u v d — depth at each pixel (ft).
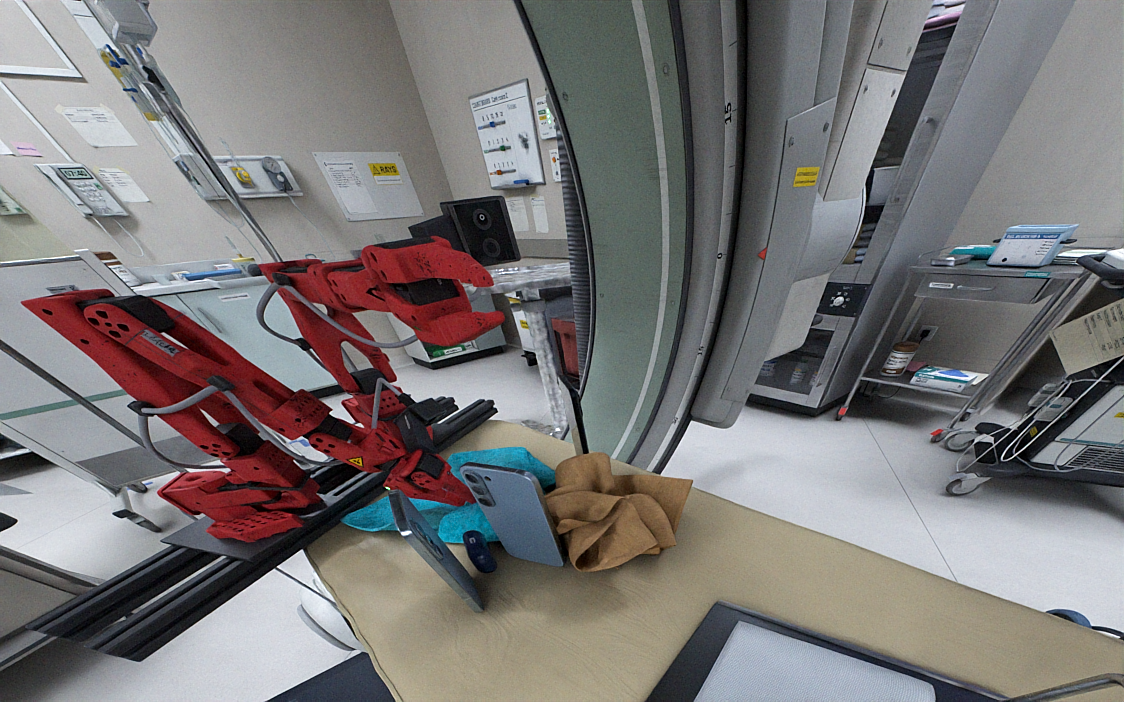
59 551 5.748
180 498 1.273
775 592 1.218
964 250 5.638
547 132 7.206
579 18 2.027
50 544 5.889
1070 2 4.250
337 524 1.592
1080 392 4.636
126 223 7.291
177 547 1.392
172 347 0.890
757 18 1.861
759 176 2.377
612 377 3.824
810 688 0.945
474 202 0.864
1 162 6.236
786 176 2.411
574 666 1.060
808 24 1.908
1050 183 5.246
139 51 2.739
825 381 6.837
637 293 3.204
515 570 1.346
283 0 6.849
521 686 1.023
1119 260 3.829
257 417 1.064
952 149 4.637
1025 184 5.380
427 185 9.548
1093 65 4.521
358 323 1.368
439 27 7.247
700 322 3.104
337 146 8.277
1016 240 4.867
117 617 1.255
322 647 4.231
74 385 5.096
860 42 2.372
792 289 3.572
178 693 3.902
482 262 0.953
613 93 2.248
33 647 3.783
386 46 7.847
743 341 3.231
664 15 1.841
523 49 6.591
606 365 3.816
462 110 8.122
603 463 1.416
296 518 1.390
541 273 5.417
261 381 1.071
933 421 7.405
